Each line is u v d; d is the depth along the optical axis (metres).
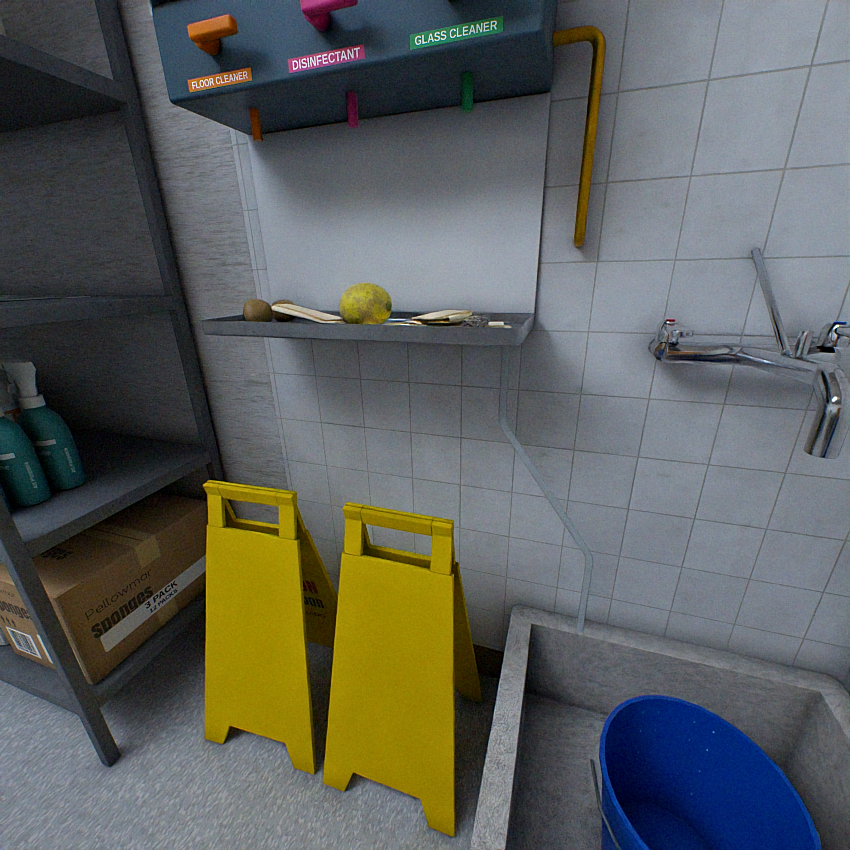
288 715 0.841
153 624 0.966
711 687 0.799
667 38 0.533
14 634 0.887
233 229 0.839
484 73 0.527
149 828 0.772
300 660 0.812
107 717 0.967
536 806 0.760
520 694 0.736
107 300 0.774
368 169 0.700
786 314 0.595
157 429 1.127
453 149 0.649
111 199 0.908
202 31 0.516
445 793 0.741
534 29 0.442
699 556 0.762
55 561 0.860
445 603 0.687
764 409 0.646
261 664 0.841
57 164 0.921
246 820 0.780
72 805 0.807
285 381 0.922
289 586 0.793
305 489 1.019
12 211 1.014
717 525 0.732
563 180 0.624
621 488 0.764
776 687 0.756
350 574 0.739
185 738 0.920
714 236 0.590
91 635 0.833
